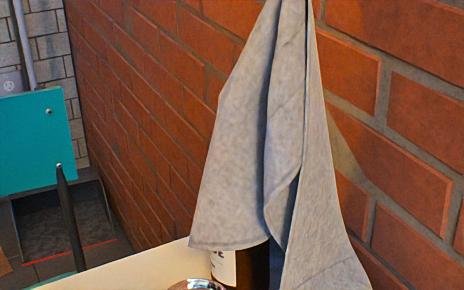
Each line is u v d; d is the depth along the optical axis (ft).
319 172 1.849
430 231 1.901
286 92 1.633
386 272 2.162
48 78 6.636
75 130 7.041
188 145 3.804
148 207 5.172
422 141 1.827
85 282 2.182
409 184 1.926
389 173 2.011
